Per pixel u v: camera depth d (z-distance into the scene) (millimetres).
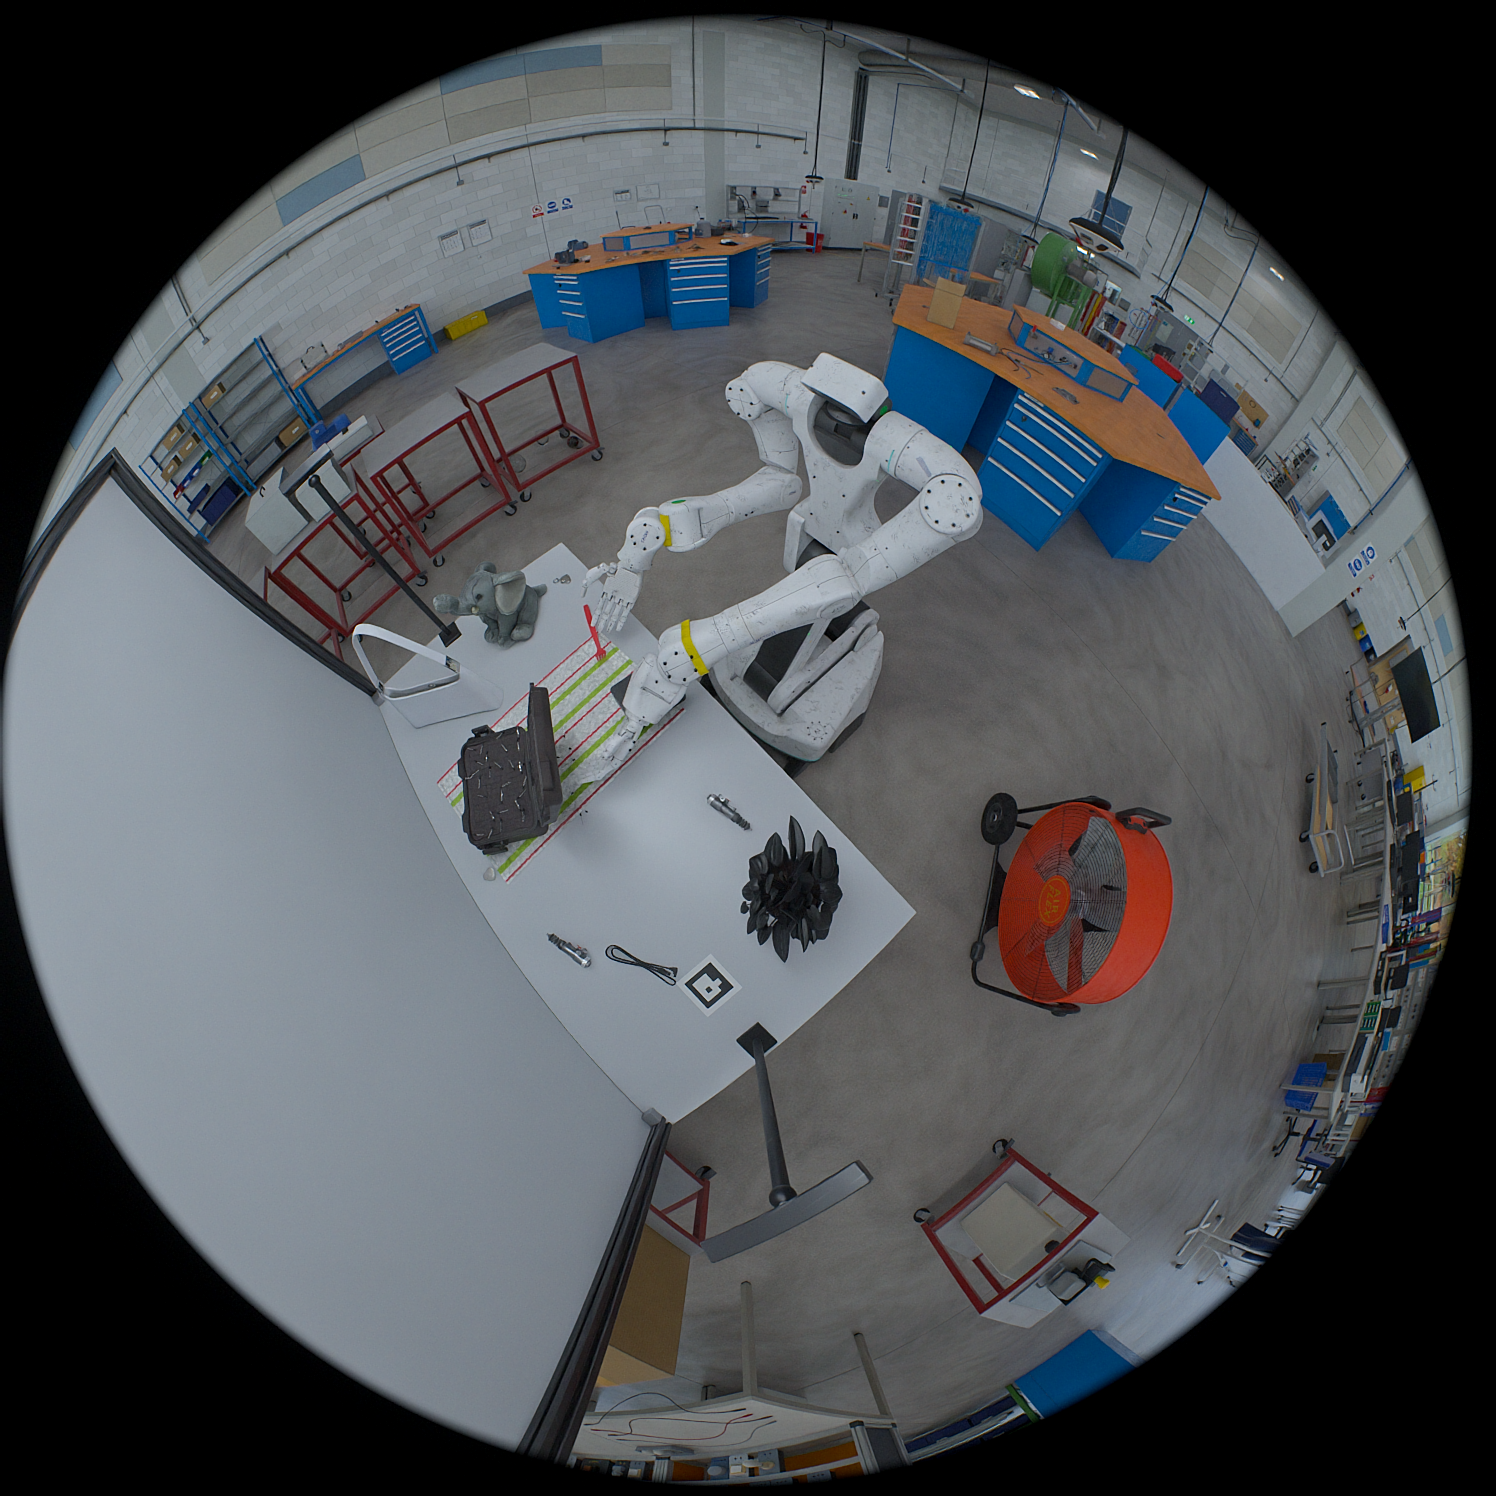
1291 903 1334
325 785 567
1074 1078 1222
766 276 3151
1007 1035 1325
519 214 2468
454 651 1032
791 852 724
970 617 1920
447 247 2342
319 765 577
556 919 830
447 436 2536
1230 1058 1062
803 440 668
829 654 1330
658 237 2353
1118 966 790
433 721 948
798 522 884
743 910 738
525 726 960
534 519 2120
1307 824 1515
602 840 885
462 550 2065
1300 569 1692
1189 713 1792
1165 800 1623
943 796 1642
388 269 2052
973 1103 1235
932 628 1891
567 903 841
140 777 162
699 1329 792
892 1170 1152
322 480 1118
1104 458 1356
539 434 2233
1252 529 2104
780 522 2086
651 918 836
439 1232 177
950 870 1549
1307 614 1858
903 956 1450
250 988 211
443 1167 262
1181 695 1830
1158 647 1933
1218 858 1504
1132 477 1713
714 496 809
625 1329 325
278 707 520
